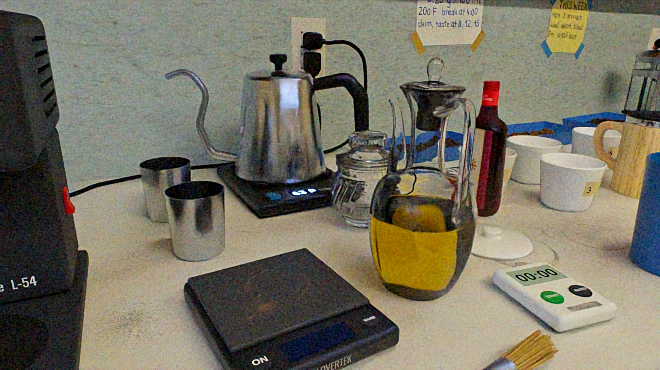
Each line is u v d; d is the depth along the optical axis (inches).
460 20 39.66
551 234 21.96
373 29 35.87
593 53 50.00
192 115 31.02
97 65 27.45
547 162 24.60
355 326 13.50
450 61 40.57
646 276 18.25
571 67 48.88
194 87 30.55
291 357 12.17
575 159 26.25
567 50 47.65
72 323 13.46
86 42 26.83
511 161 25.80
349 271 18.31
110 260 18.92
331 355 12.36
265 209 22.89
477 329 14.83
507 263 19.13
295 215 23.79
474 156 23.33
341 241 20.92
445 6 38.44
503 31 42.61
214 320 13.39
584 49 49.06
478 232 21.30
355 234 21.66
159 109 29.88
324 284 15.35
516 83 45.49
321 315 13.69
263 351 12.40
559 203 24.71
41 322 13.39
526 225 22.95
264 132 25.04
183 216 18.10
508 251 19.58
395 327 13.53
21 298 14.39
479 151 23.01
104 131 28.68
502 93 44.94
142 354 13.48
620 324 15.19
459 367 13.14
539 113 48.53
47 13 25.53
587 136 31.58
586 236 21.79
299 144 25.46
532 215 24.23
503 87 44.76
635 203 26.17
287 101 24.77
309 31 33.15
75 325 13.41
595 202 26.23
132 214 23.63
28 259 14.12
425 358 13.48
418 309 15.86
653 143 25.75
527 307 15.64
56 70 26.52
